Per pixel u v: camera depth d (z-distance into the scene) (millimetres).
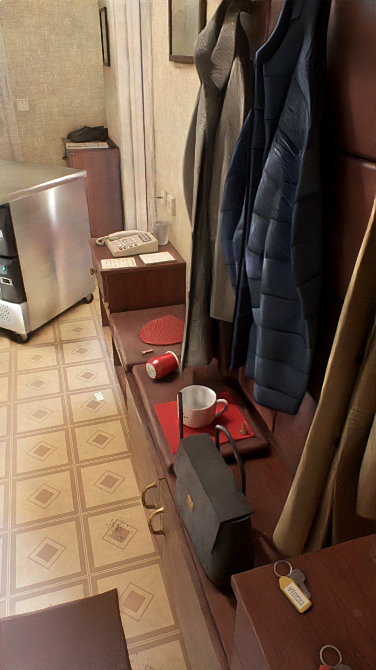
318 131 855
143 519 1740
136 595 1497
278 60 851
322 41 846
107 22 3164
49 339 2817
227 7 1144
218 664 931
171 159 2139
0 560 1595
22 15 3312
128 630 1406
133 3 2893
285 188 913
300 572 711
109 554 1618
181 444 1157
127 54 3016
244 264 1046
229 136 1200
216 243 1316
